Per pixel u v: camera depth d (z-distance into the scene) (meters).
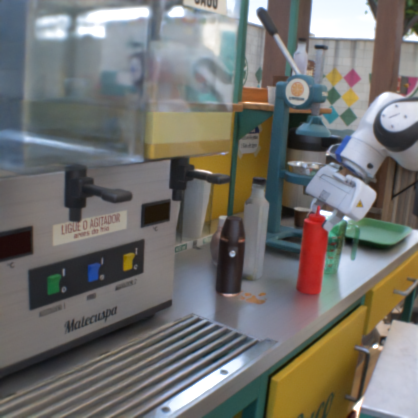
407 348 1.200
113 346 0.834
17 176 0.649
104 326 0.828
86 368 0.759
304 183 1.363
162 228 0.901
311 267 1.102
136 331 0.893
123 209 0.815
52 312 0.733
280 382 0.895
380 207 3.363
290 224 1.710
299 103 1.378
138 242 0.853
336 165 1.152
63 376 0.737
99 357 0.796
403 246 1.537
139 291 0.882
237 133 1.704
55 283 0.723
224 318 0.972
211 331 0.936
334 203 1.062
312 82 1.355
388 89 3.138
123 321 0.863
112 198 0.567
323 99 1.360
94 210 0.766
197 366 0.796
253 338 0.903
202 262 1.279
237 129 1.702
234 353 0.842
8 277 0.661
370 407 0.952
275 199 1.474
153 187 0.863
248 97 1.735
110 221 0.796
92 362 0.783
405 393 1.003
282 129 1.433
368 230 1.689
